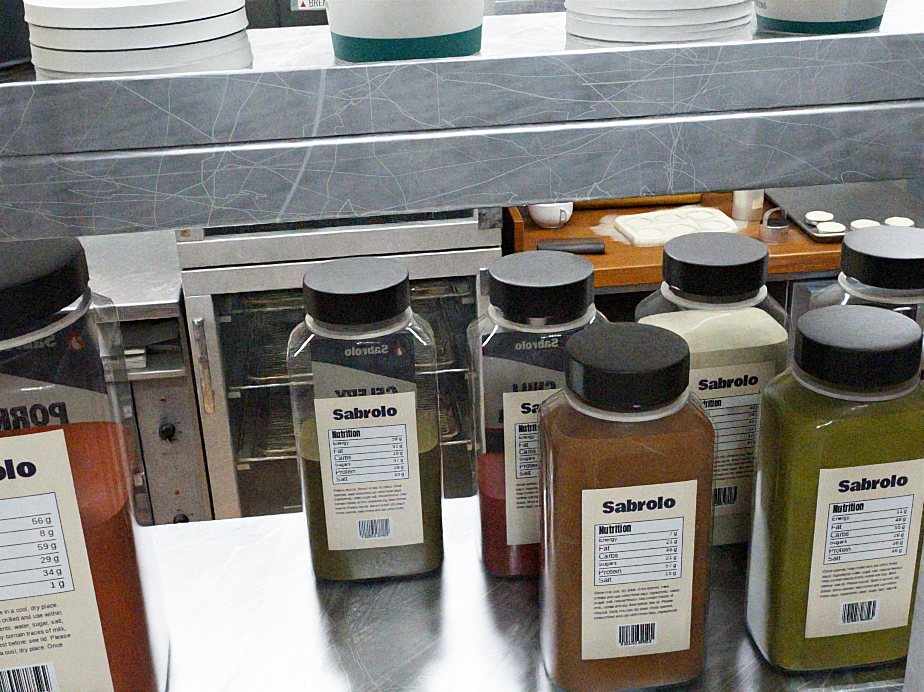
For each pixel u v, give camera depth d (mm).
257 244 2479
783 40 502
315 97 490
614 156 514
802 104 514
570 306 727
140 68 547
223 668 725
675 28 562
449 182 510
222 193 501
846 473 645
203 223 506
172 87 482
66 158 489
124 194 497
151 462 2794
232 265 2506
